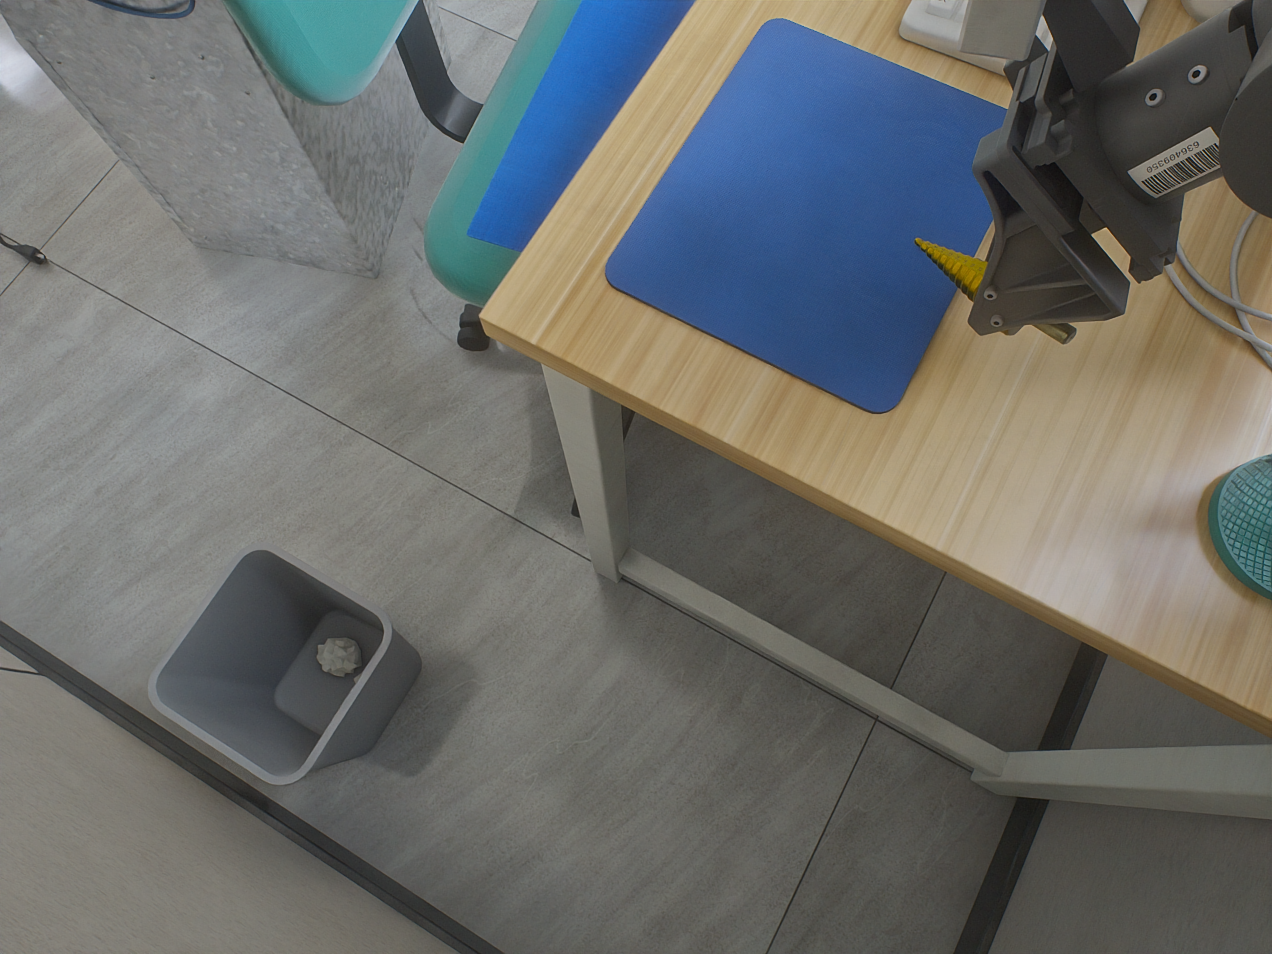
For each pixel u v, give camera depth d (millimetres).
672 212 522
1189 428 475
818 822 1106
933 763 1124
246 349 1338
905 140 533
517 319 507
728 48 564
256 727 1027
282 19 626
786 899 1079
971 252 508
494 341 1330
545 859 1102
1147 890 779
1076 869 910
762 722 1146
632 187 533
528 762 1138
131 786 925
